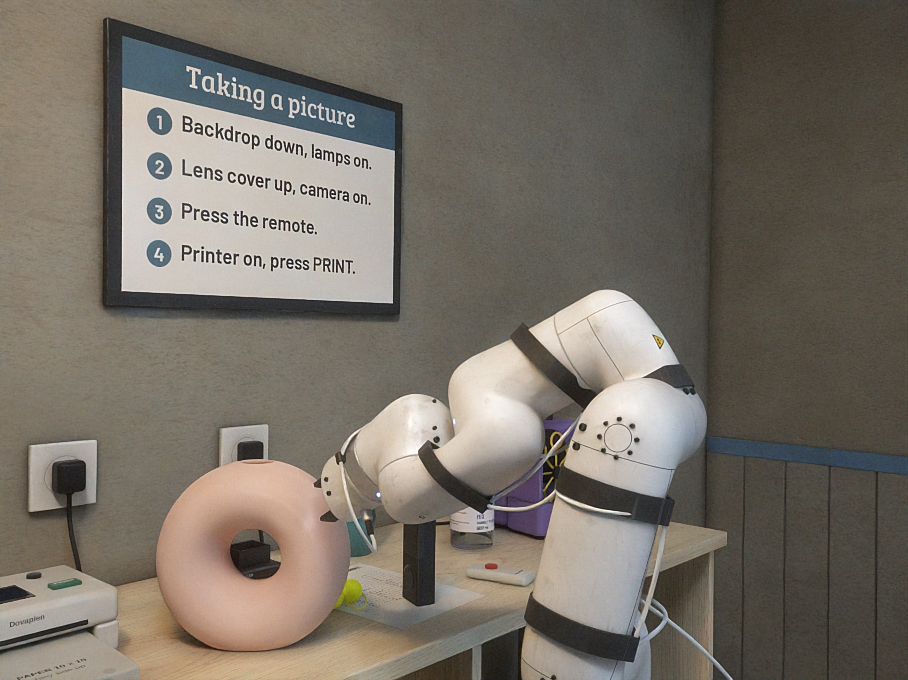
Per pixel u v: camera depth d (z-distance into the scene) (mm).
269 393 1348
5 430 1061
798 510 2302
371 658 917
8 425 1064
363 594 1094
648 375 696
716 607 2459
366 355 1498
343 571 953
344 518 872
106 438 1155
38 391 1089
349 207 1441
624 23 2106
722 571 2446
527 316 1840
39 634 865
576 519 630
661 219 2263
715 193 2467
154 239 1183
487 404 752
